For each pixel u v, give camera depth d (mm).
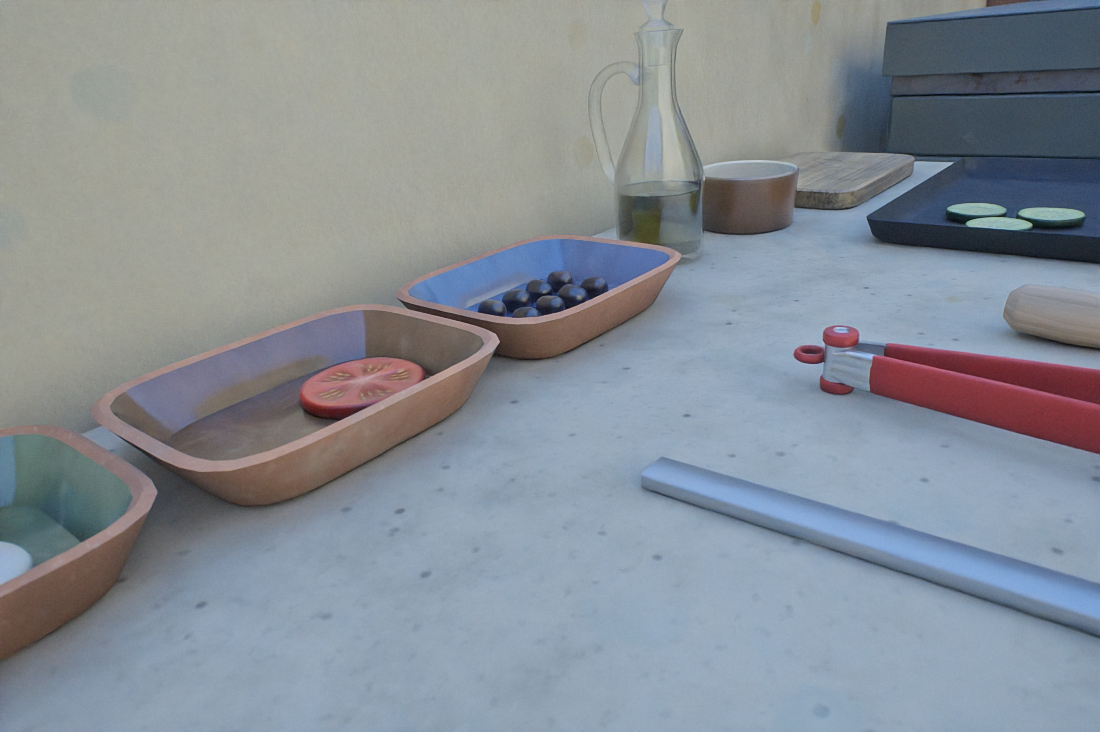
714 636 227
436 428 362
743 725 199
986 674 208
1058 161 727
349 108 476
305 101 453
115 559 254
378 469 331
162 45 388
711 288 521
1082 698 200
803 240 613
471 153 561
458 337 396
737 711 203
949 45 917
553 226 649
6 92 344
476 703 211
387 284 526
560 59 615
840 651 219
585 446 336
